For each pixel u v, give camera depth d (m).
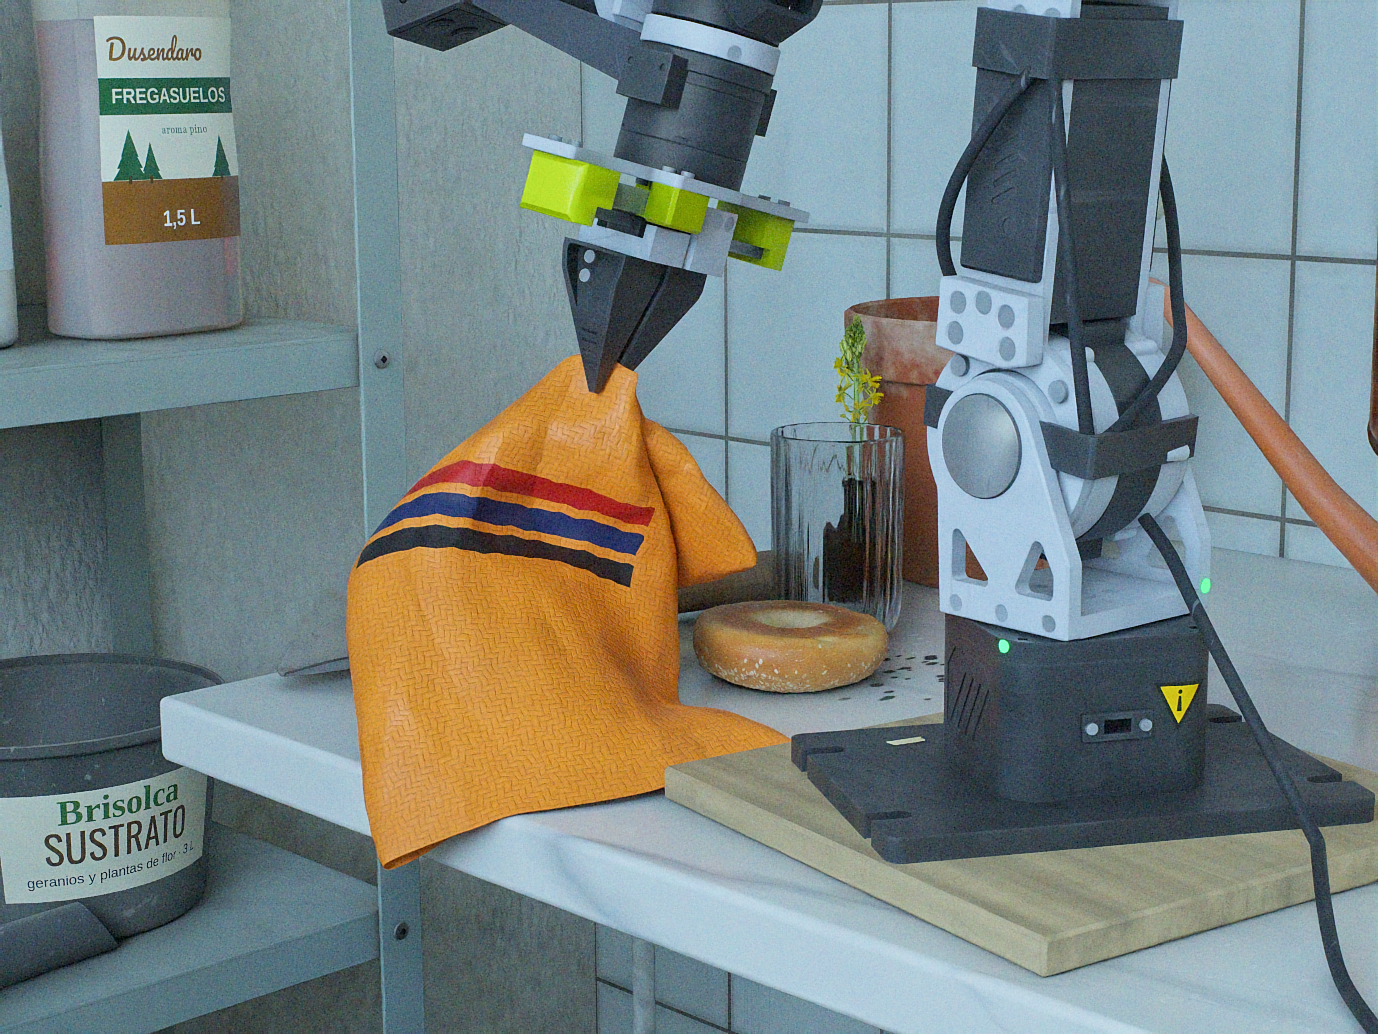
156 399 1.123
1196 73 1.309
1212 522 1.343
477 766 0.870
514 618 0.916
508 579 0.932
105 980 1.165
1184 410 0.807
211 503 1.505
